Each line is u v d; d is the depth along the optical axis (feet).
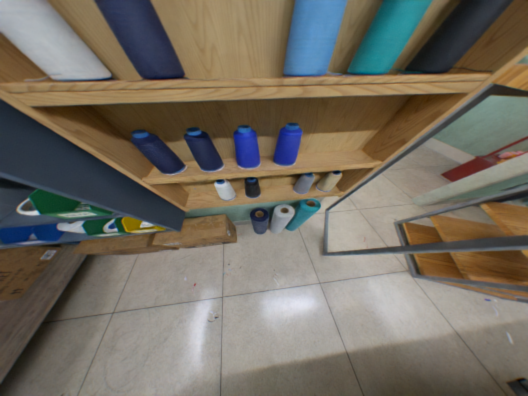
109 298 2.395
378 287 2.500
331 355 1.950
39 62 0.424
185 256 2.874
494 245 0.753
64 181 0.658
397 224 3.294
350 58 0.628
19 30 0.367
